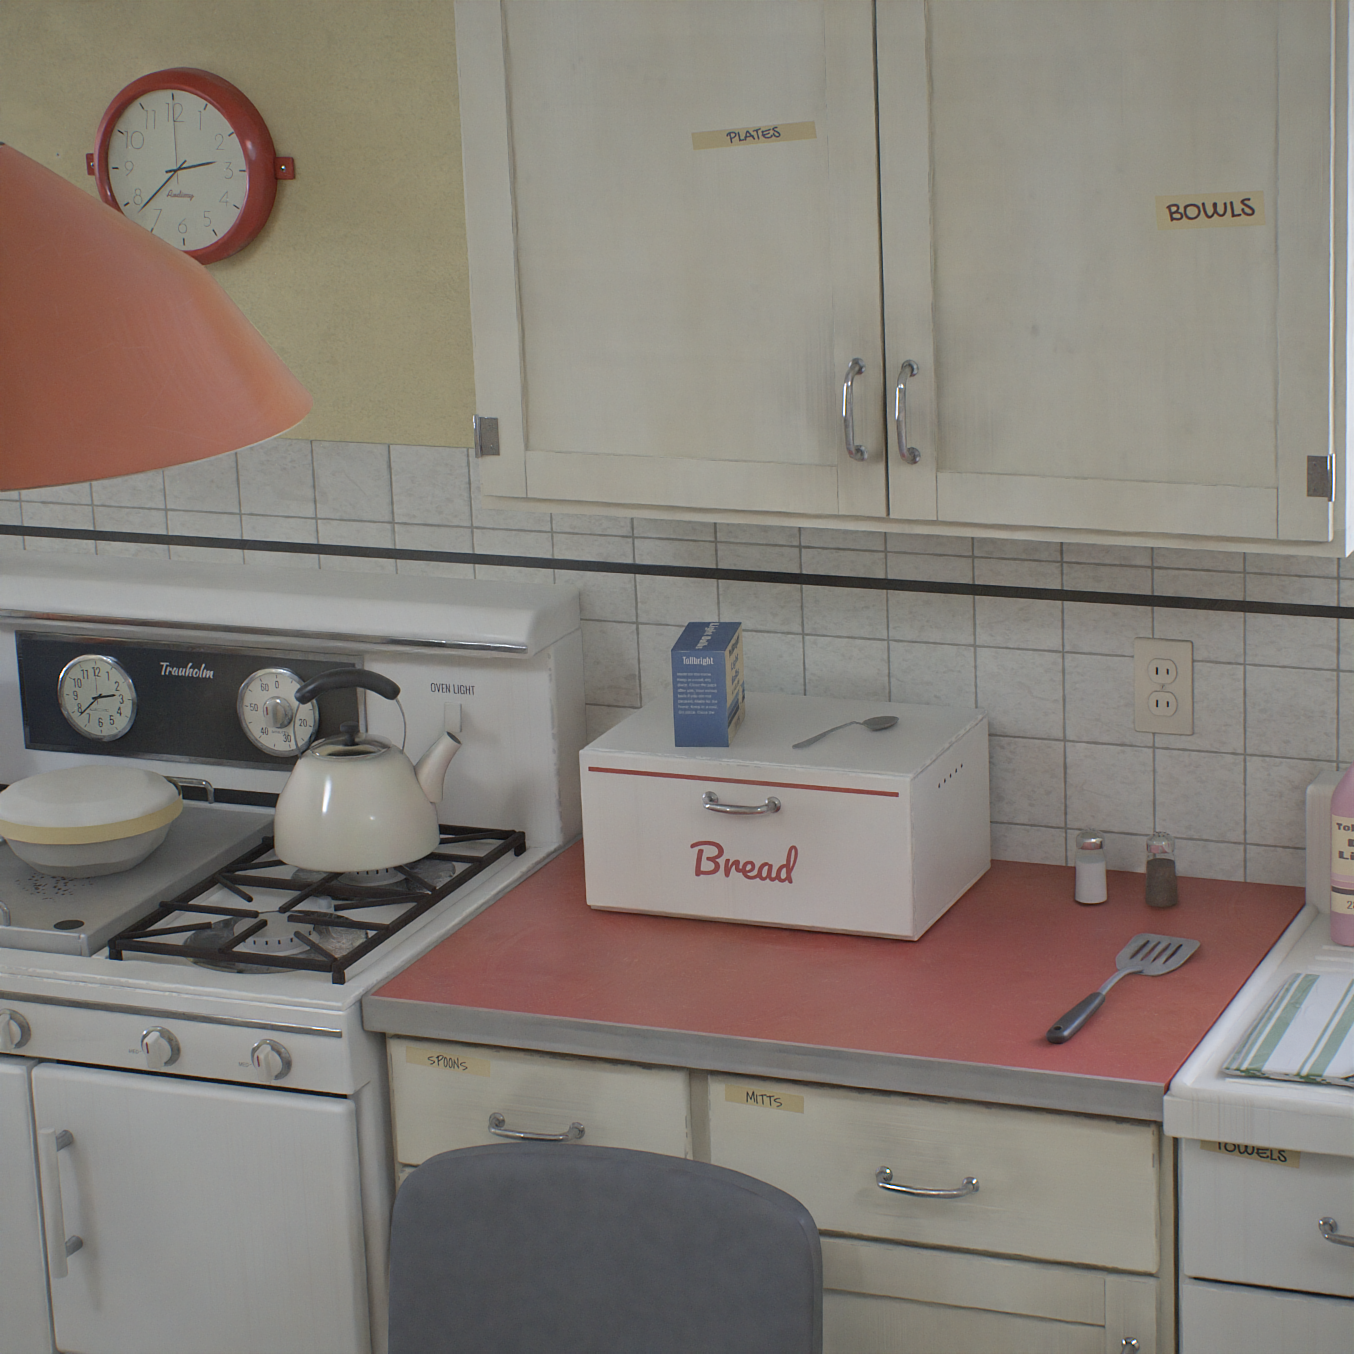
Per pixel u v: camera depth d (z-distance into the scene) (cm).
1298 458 405.0
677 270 427.5
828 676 467.2
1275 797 449.2
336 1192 432.1
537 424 439.2
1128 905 447.1
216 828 482.6
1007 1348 412.2
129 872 467.3
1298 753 446.7
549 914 452.5
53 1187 441.3
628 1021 417.8
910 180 413.4
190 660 490.2
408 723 480.9
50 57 487.1
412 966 437.4
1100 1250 404.0
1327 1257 394.2
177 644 490.5
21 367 225.1
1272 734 447.3
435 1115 431.5
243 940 440.8
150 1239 443.8
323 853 460.3
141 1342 448.2
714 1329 401.5
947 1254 411.7
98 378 226.6
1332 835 429.3
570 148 428.6
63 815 460.6
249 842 478.3
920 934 438.3
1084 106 404.7
